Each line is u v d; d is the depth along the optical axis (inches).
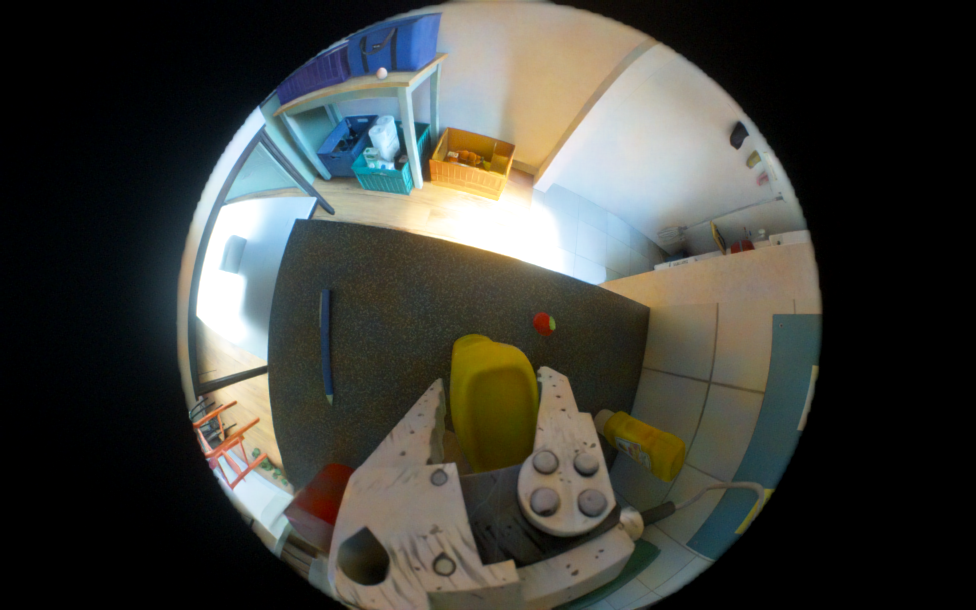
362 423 7.15
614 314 10.79
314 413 6.44
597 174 41.77
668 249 63.52
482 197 44.52
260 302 22.75
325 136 26.04
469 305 8.50
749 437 3.26
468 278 8.48
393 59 8.50
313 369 6.54
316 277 6.58
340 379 6.93
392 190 37.53
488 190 41.80
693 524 3.43
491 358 2.98
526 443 3.12
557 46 10.45
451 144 38.62
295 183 25.52
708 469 4.76
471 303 8.52
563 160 35.72
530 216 48.02
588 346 10.23
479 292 8.61
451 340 8.30
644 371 11.29
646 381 10.92
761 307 4.11
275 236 23.26
